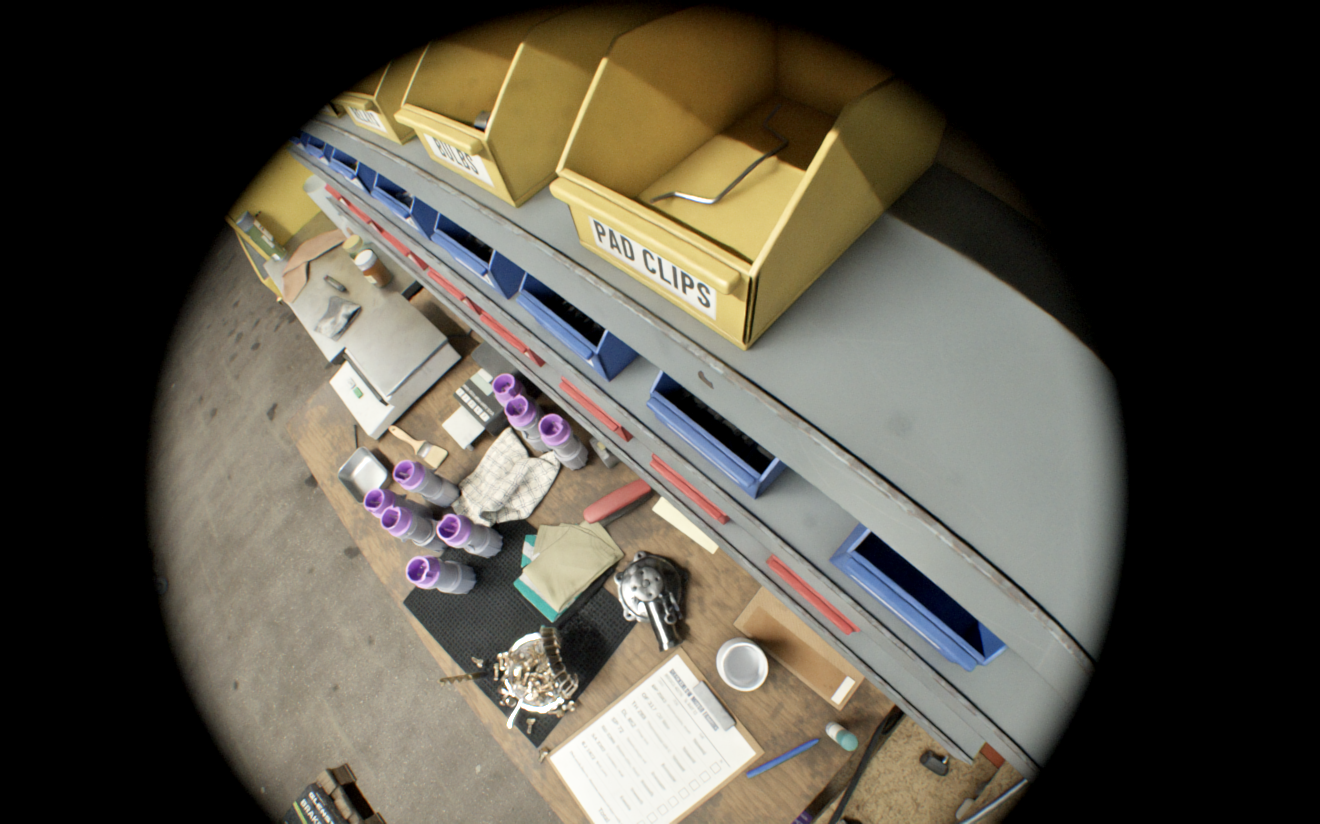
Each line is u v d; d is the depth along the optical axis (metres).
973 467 0.140
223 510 2.194
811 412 0.156
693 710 0.727
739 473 0.267
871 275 0.171
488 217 0.215
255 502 2.163
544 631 0.709
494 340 0.570
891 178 0.158
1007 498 0.135
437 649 0.834
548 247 0.198
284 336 2.546
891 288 0.167
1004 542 0.131
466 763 1.590
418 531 0.796
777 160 0.195
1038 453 0.138
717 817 0.670
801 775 0.670
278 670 1.835
